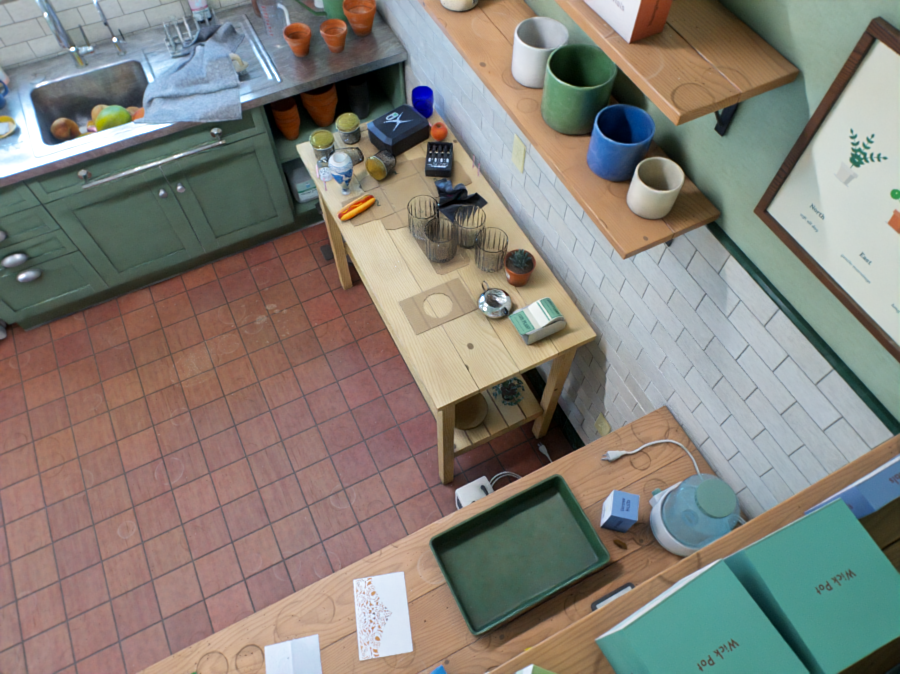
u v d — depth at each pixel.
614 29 1.063
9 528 2.527
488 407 2.481
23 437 2.717
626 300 1.808
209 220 2.889
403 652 1.508
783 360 1.323
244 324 3.009
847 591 0.680
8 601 2.393
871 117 0.942
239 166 2.729
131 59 2.579
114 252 2.784
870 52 0.905
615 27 1.058
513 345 1.954
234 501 2.589
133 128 2.379
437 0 1.667
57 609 2.380
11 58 2.518
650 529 1.659
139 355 2.921
